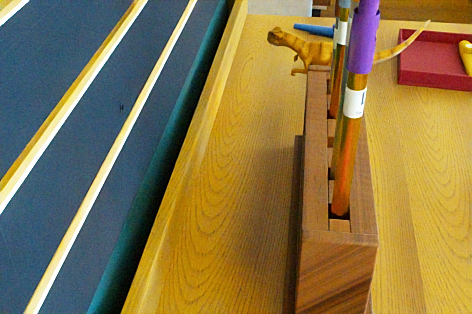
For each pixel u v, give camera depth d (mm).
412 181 653
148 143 500
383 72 862
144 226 577
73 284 353
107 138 395
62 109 329
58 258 335
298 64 886
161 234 521
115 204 423
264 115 770
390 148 705
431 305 512
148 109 492
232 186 650
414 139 720
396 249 568
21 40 267
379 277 539
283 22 1015
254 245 575
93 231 381
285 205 623
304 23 1010
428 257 559
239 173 669
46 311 317
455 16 3079
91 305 441
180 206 582
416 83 823
